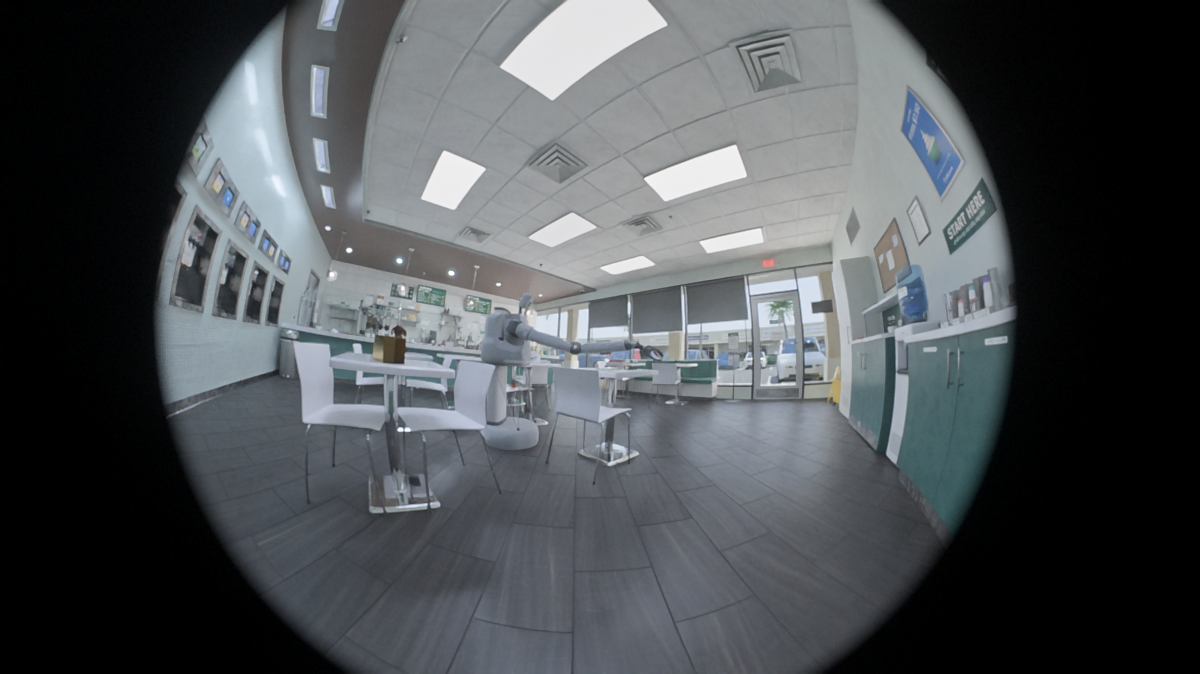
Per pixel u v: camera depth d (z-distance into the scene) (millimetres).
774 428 2068
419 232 3794
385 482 848
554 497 1164
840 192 1791
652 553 667
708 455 1704
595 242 4401
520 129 1885
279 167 855
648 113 1654
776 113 1235
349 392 2388
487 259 5097
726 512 868
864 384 1217
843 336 2016
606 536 812
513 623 289
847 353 1853
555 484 1328
